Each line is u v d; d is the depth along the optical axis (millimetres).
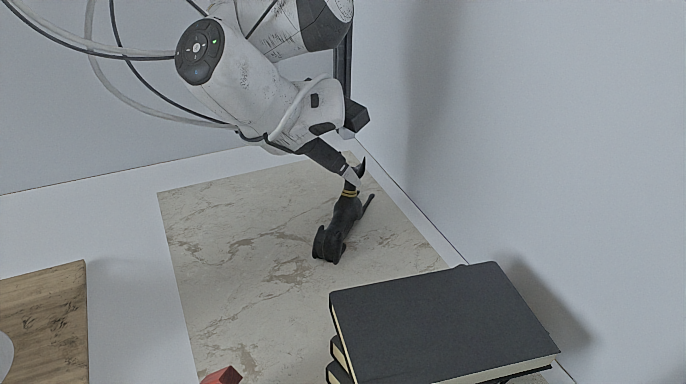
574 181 531
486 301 569
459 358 506
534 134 570
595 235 522
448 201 780
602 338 546
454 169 742
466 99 674
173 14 837
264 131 576
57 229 816
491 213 682
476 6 611
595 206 513
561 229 566
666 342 472
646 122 438
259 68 523
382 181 944
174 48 869
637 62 433
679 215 430
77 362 599
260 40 550
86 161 919
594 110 486
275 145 588
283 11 521
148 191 905
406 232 823
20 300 675
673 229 438
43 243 788
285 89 572
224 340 643
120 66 849
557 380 605
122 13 804
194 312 680
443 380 486
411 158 860
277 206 874
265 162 991
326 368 580
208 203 878
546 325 629
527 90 564
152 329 656
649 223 459
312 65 1000
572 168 529
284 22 527
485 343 522
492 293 579
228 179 939
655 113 429
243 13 542
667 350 473
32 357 603
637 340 503
